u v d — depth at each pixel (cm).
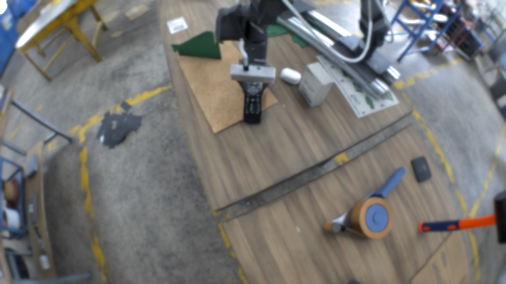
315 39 59.6
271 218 44.2
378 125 51.0
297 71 57.7
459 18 129.9
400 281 36.6
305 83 49.6
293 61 59.4
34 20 105.9
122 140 135.1
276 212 44.8
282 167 45.3
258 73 34.6
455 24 216.8
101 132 137.0
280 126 49.6
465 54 228.9
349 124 50.7
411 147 53.0
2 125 46.0
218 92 52.9
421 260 38.5
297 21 62.9
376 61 54.2
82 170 122.8
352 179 48.5
